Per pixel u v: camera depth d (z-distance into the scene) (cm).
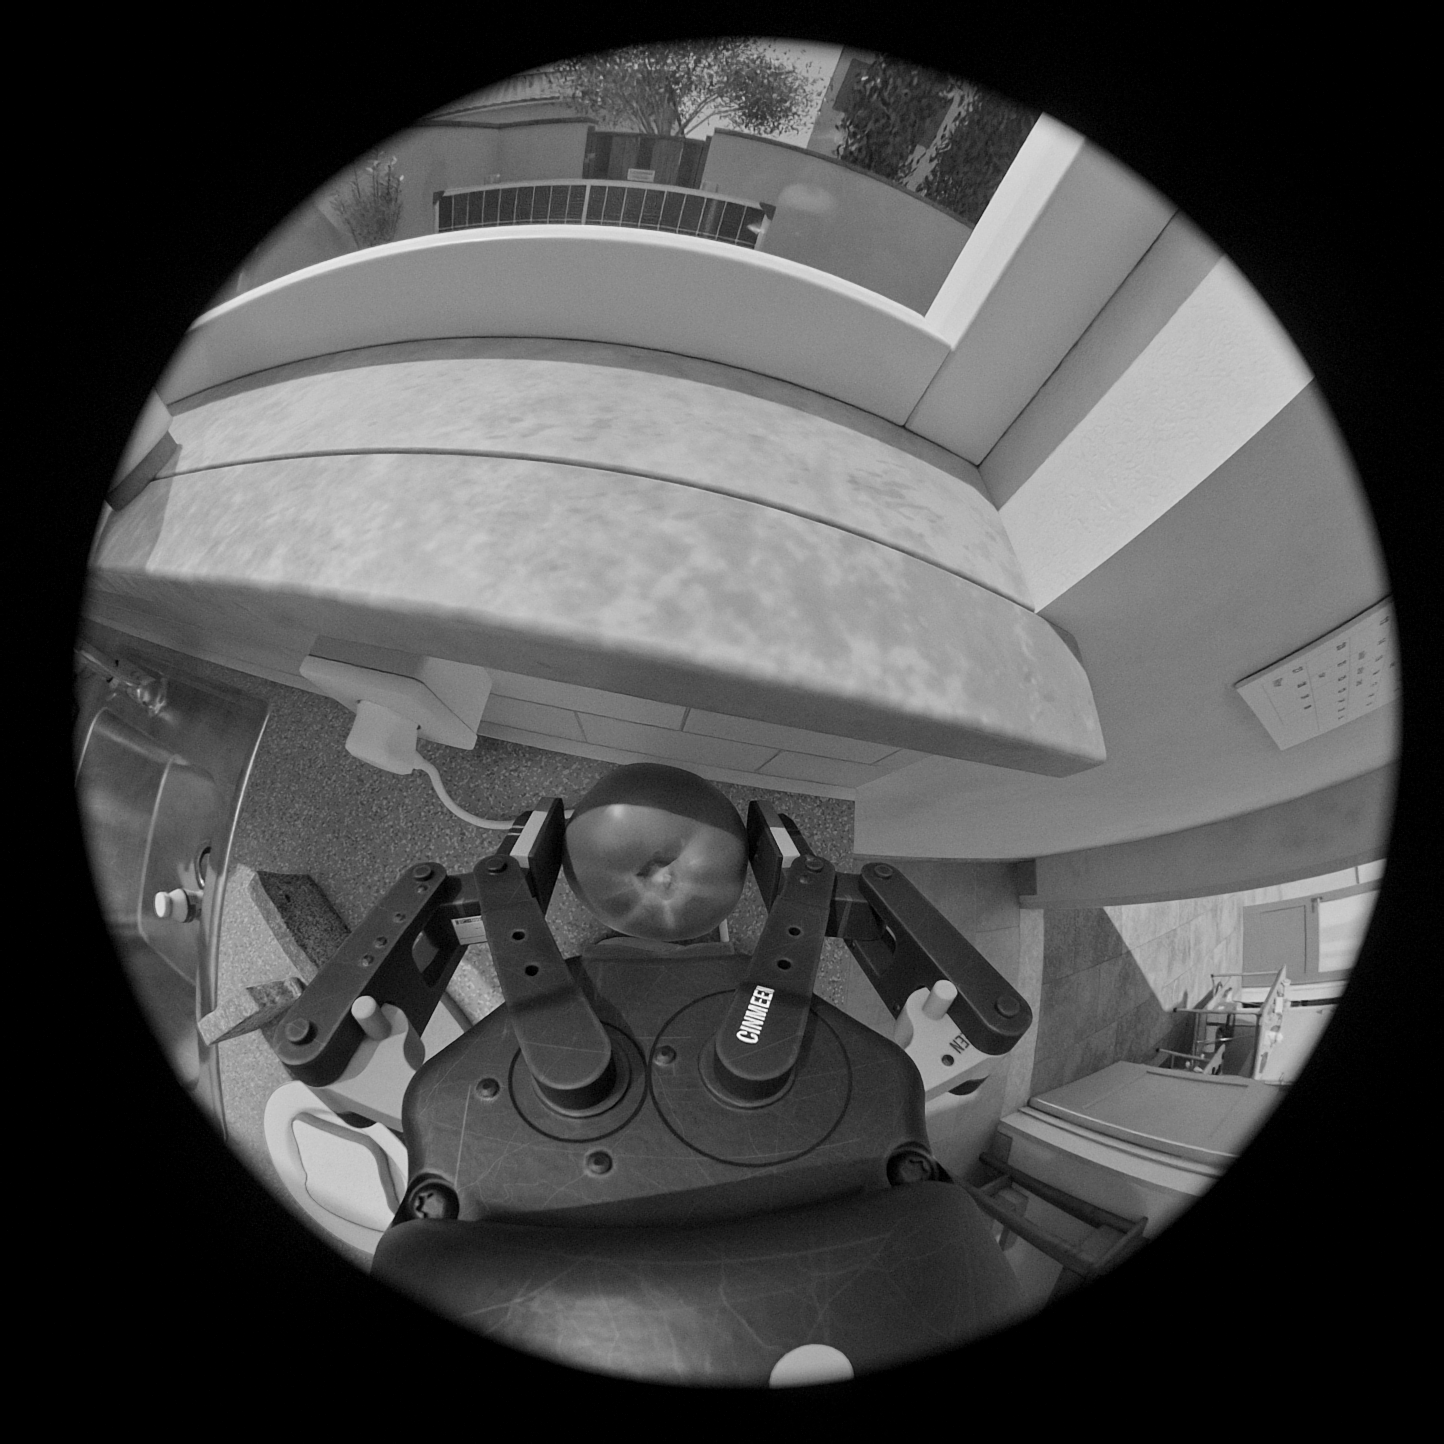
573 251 9.0
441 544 7.7
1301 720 13.1
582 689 22.5
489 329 11.7
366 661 13.9
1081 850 113.6
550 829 11.1
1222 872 60.1
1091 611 12.2
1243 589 8.0
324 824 23.2
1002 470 15.1
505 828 27.7
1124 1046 121.2
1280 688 11.2
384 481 8.0
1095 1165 50.9
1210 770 27.0
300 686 25.9
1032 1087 105.9
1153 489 7.6
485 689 21.8
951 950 6.9
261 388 8.1
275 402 8.0
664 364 13.3
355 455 8.1
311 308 7.1
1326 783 28.4
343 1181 9.3
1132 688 16.4
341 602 6.7
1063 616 12.9
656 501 9.8
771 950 6.5
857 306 11.0
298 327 7.6
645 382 12.3
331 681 13.2
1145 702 17.4
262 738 22.9
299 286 5.6
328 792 24.2
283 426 7.7
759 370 14.4
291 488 7.0
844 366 13.6
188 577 5.0
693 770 34.0
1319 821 32.9
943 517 13.4
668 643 8.3
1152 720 19.2
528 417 10.1
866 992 112.1
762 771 34.7
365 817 24.8
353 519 7.3
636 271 10.2
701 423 11.8
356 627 7.6
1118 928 148.5
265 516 6.5
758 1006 5.1
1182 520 7.2
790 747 28.1
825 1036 5.3
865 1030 5.4
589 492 9.4
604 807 11.2
